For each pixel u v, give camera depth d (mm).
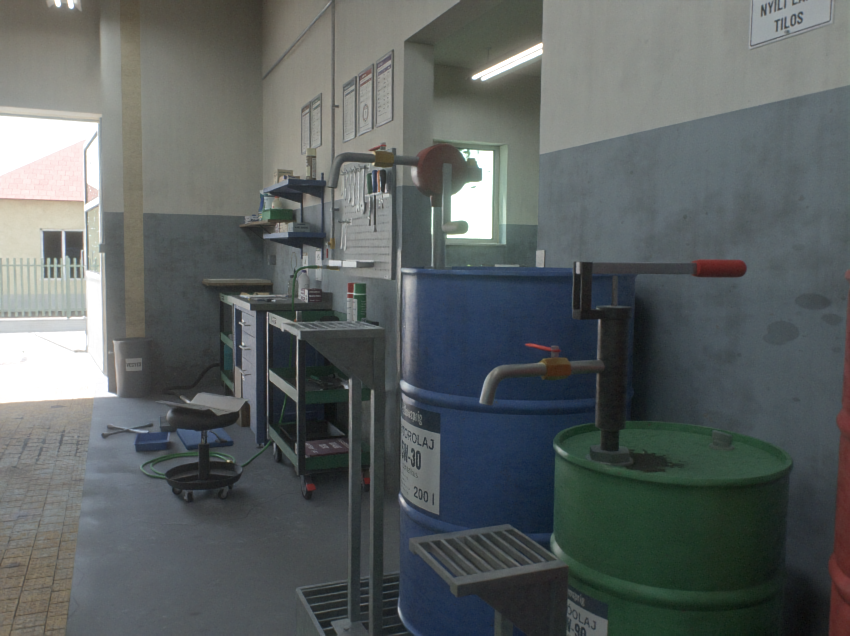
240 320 5209
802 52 1448
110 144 6104
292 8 5424
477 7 2922
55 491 3663
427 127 3472
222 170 6459
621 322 1233
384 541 3075
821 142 1413
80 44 6410
